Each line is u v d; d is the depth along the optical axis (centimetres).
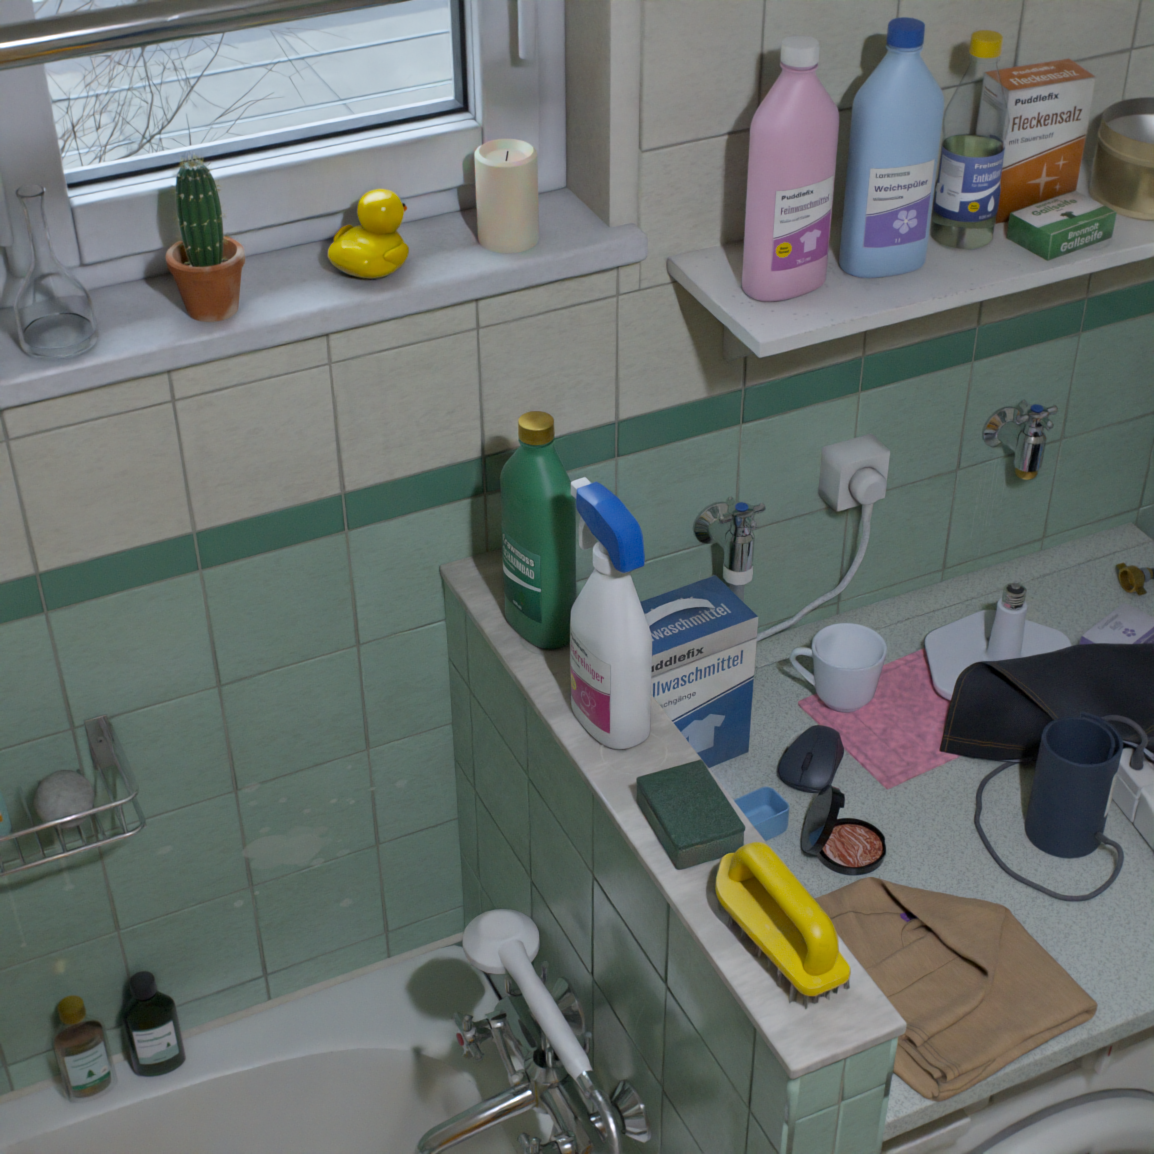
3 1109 218.9
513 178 180.7
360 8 100.0
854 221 186.8
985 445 231.3
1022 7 196.4
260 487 188.0
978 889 200.4
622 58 179.6
